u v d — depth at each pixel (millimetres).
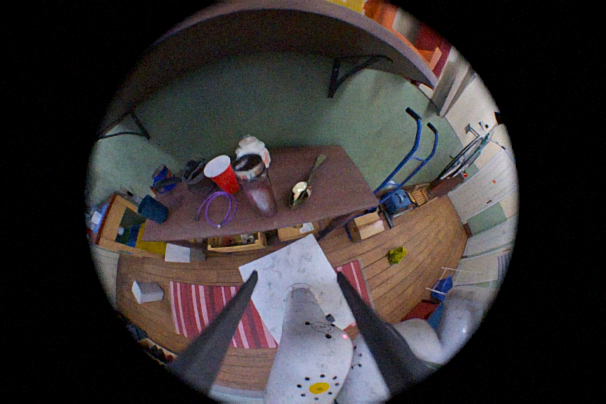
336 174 391
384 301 701
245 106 278
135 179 233
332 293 303
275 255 363
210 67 125
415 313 498
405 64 62
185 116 209
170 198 285
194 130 268
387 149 598
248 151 297
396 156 676
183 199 290
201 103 205
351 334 548
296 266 349
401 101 298
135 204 337
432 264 844
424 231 1119
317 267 351
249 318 599
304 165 403
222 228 260
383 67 124
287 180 359
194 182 245
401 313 590
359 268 895
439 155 739
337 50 114
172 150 276
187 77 113
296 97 295
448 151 679
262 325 580
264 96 267
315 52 151
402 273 840
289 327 91
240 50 101
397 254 861
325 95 299
